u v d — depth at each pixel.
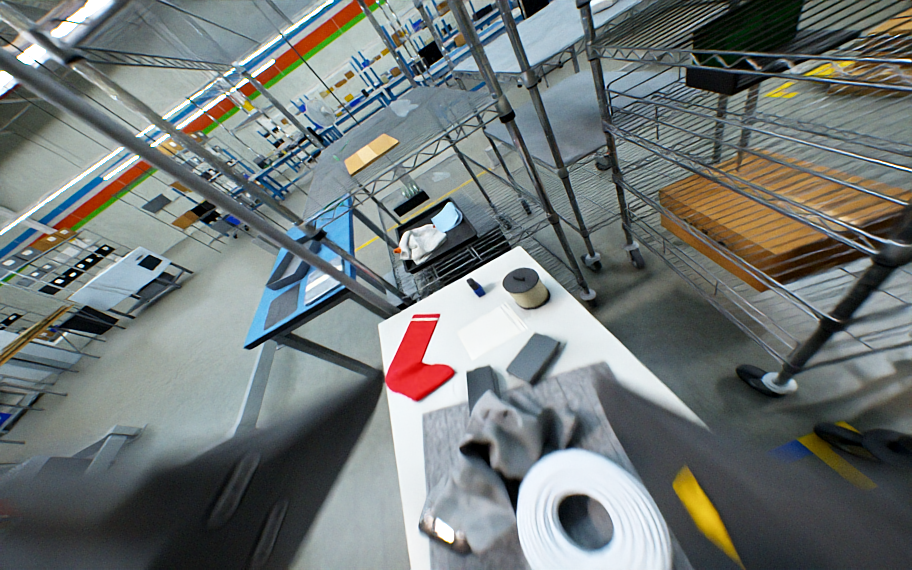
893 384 0.806
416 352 0.731
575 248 1.683
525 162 0.767
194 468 0.051
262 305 1.113
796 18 0.672
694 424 0.074
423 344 0.738
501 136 1.465
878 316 0.508
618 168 1.026
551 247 1.780
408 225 1.311
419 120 0.887
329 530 1.273
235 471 0.058
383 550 1.124
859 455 0.737
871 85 0.302
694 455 0.068
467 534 0.379
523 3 3.308
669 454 0.075
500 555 0.403
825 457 0.778
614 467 0.368
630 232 1.221
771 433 0.853
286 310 0.983
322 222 1.467
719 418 0.926
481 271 0.826
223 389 2.503
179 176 0.522
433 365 0.671
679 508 0.073
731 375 0.982
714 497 0.063
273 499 0.068
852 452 0.749
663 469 0.078
